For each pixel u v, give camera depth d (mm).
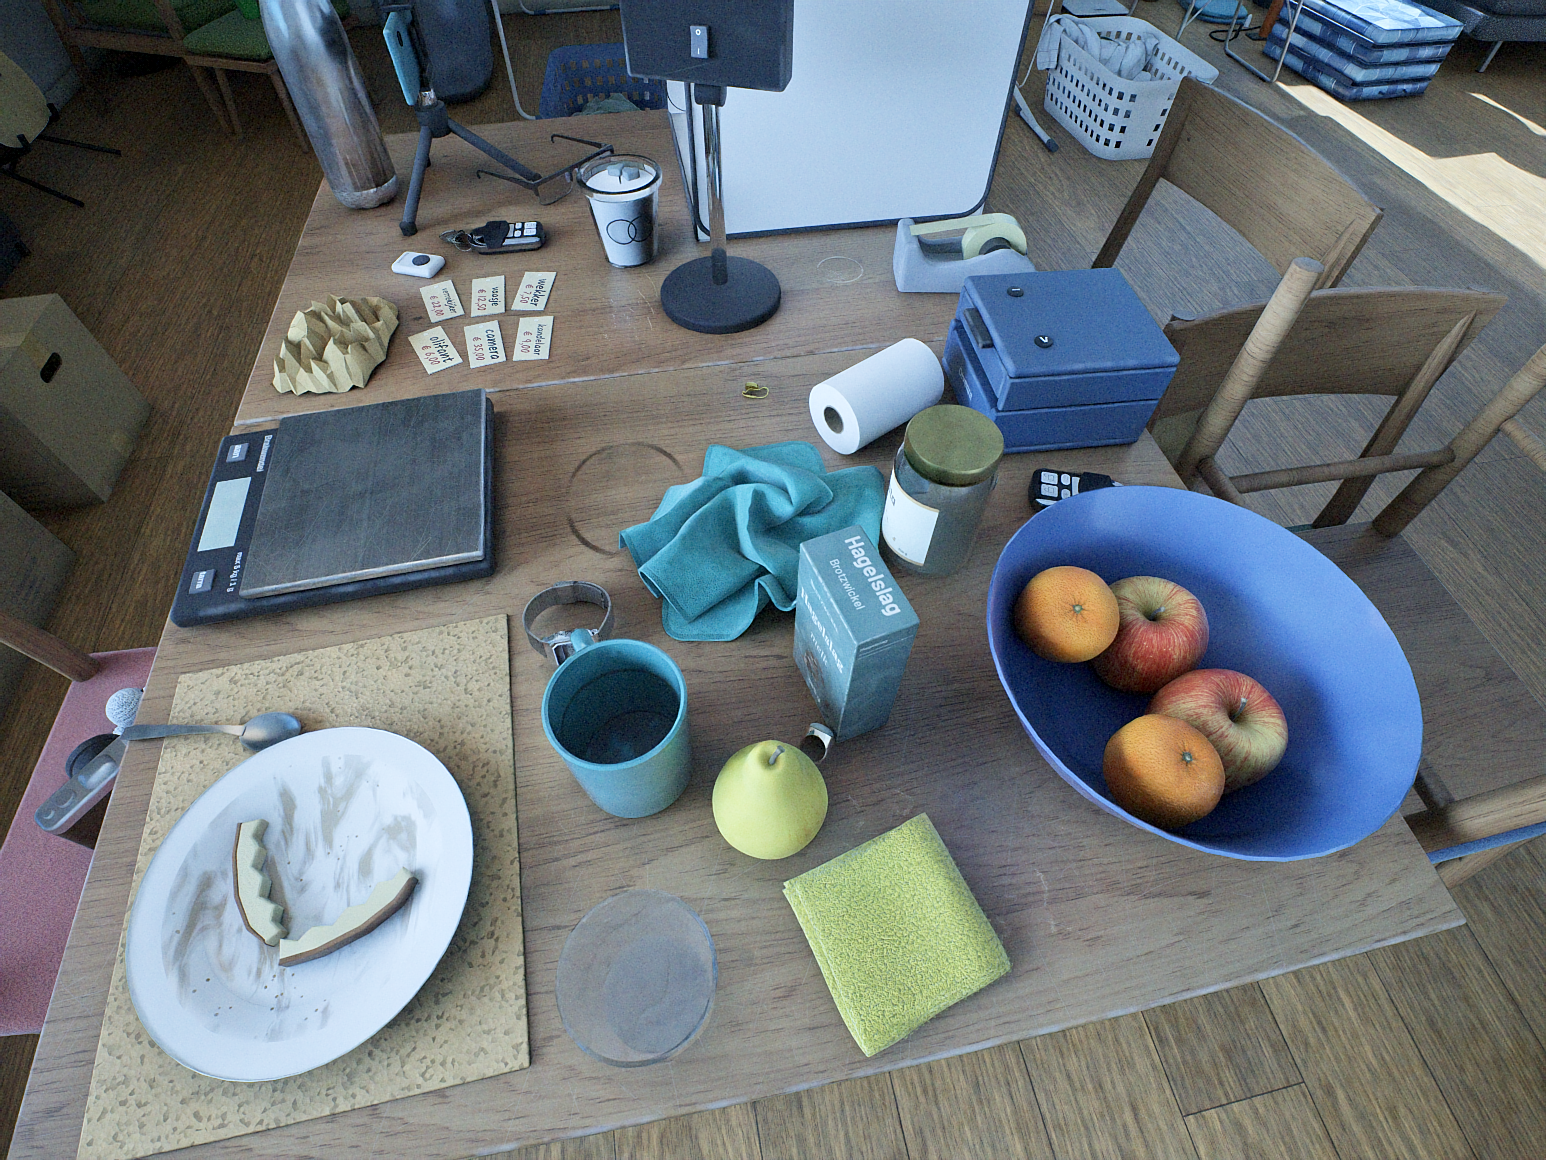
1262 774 425
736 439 671
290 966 411
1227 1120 975
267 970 411
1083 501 496
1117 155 2544
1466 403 1834
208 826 446
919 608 566
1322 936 431
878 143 805
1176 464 729
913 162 830
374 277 820
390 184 897
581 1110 381
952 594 574
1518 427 732
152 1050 390
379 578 553
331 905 432
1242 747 416
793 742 503
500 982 414
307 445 619
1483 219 2384
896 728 509
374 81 2936
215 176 2483
